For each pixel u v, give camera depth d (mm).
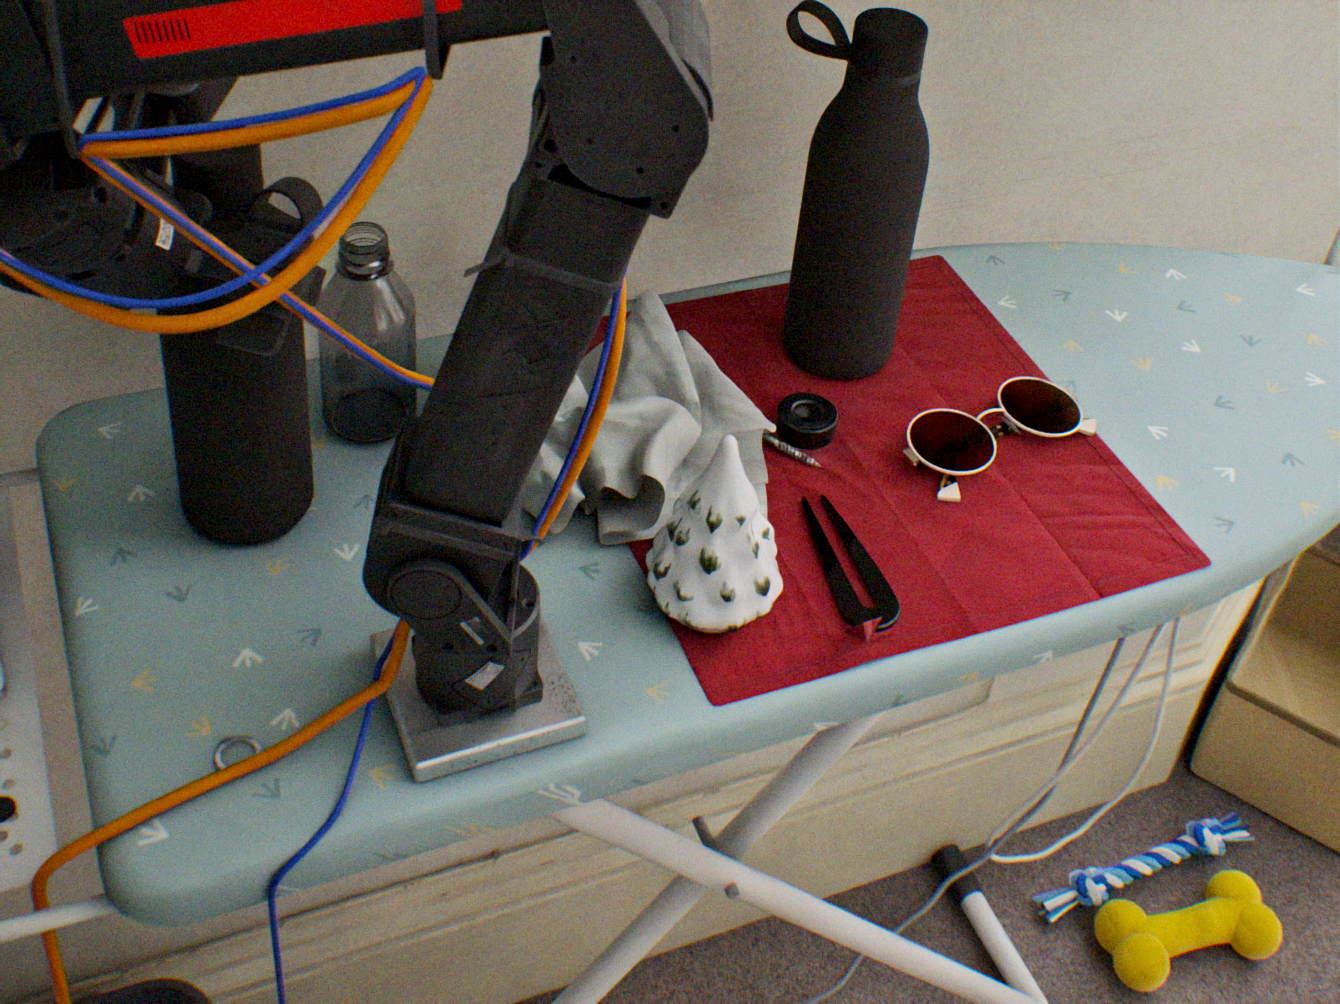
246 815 790
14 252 657
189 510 921
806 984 1662
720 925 1691
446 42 609
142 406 1012
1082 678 1726
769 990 1653
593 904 1575
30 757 832
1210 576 971
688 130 611
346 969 1478
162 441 989
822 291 1041
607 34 588
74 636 870
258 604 895
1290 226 1430
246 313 602
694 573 875
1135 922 1687
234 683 852
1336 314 1188
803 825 1642
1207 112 1305
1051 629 928
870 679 889
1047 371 1109
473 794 811
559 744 837
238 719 834
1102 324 1156
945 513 992
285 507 920
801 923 1315
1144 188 1327
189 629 877
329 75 984
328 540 936
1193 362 1130
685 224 1160
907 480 1012
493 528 747
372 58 989
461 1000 1582
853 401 1067
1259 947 1693
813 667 889
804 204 1030
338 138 1011
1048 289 1184
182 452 895
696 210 1157
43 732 1200
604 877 1560
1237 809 1873
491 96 1037
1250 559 987
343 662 868
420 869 1474
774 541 962
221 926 1410
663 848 1176
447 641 774
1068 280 1195
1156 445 1058
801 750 1266
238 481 894
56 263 675
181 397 868
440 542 748
